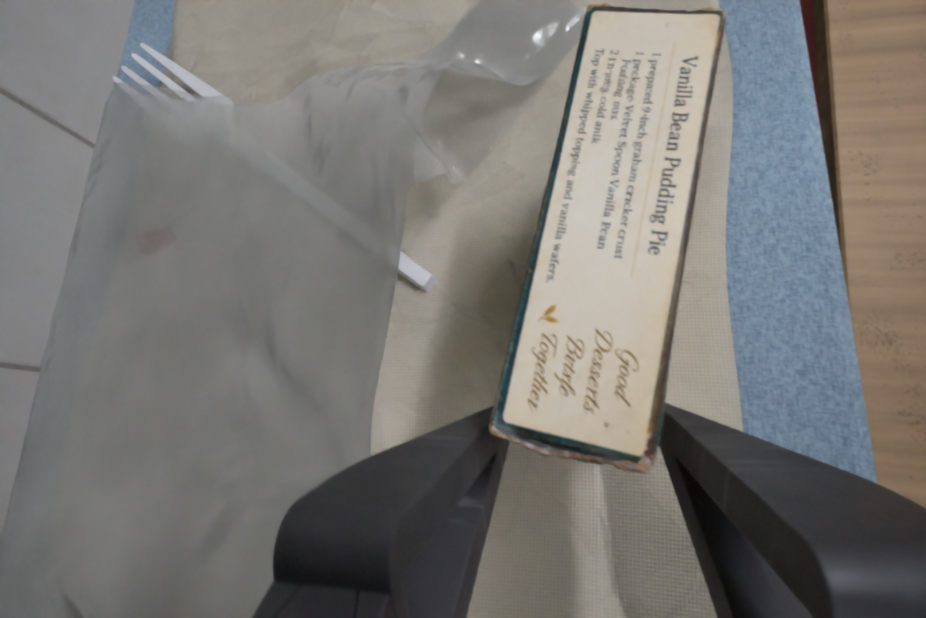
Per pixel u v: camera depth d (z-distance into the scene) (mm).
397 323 213
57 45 406
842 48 283
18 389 380
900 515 65
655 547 168
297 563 73
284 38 272
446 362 203
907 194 256
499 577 178
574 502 178
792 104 195
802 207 185
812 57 310
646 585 166
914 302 244
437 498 87
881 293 248
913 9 279
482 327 203
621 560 169
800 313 176
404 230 223
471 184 221
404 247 221
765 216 187
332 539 73
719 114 199
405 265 211
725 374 176
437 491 87
